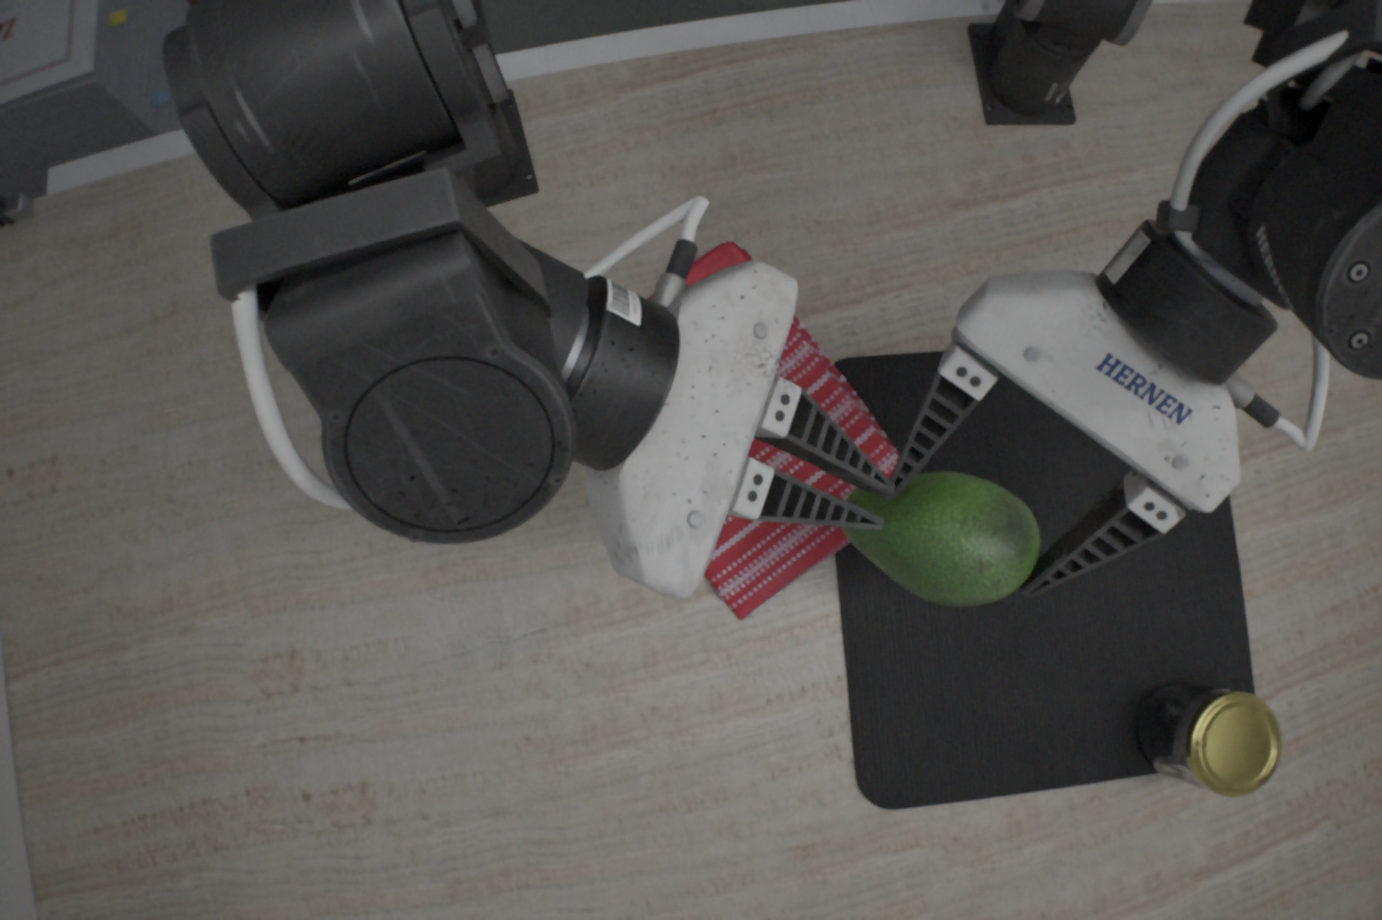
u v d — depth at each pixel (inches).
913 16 25.70
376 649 22.54
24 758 21.98
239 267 6.07
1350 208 7.15
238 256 6.08
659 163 24.73
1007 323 11.62
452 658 22.50
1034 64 22.42
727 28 25.61
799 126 24.92
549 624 22.64
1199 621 22.41
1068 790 21.88
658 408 10.25
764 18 25.67
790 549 22.21
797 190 24.58
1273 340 23.87
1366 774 21.80
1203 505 11.80
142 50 43.75
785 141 24.84
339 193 8.69
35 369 23.86
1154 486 12.43
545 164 24.75
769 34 25.58
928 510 14.04
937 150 24.80
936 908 21.41
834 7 25.74
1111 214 24.49
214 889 21.46
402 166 9.36
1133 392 11.32
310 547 22.98
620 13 58.47
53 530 23.06
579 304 9.76
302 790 21.92
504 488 7.62
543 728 22.21
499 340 6.77
